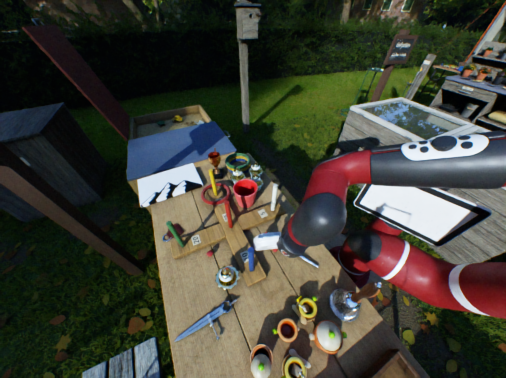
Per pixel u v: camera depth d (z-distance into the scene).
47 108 1.539
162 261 0.631
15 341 0.985
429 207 0.423
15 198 1.421
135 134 1.744
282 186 1.995
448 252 1.368
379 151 0.334
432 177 0.282
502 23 3.868
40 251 1.403
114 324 1.073
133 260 1.210
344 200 0.347
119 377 0.624
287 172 2.165
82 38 2.974
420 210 0.441
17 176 0.578
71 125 1.678
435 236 0.453
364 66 6.335
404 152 0.301
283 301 0.552
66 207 0.753
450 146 0.258
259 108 3.503
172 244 0.655
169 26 3.475
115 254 1.050
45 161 1.362
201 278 0.595
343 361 0.450
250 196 0.738
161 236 0.701
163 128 1.892
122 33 3.091
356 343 0.476
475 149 0.243
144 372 0.638
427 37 6.514
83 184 1.619
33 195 0.640
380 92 2.084
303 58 5.135
